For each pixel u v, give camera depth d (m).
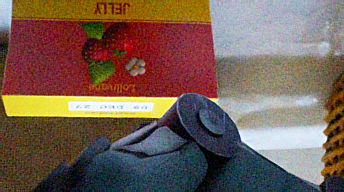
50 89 0.262
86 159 0.084
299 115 0.511
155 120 0.347
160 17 0.283
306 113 0.508
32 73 0.264
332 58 0.412
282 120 0.521
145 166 0.086
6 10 0.337
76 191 0.083
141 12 0.283
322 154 0.599
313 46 0.393
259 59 0.407
